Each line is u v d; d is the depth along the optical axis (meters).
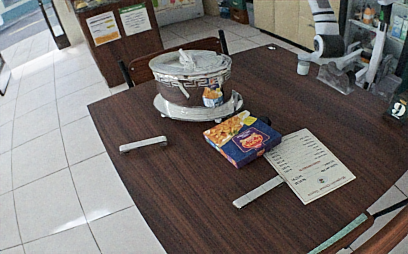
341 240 0.667
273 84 0.830
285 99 0.766
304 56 0.798
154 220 0.514
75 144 1.743
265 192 0.514
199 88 0.631
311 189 0.528
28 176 1.544
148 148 0.672
